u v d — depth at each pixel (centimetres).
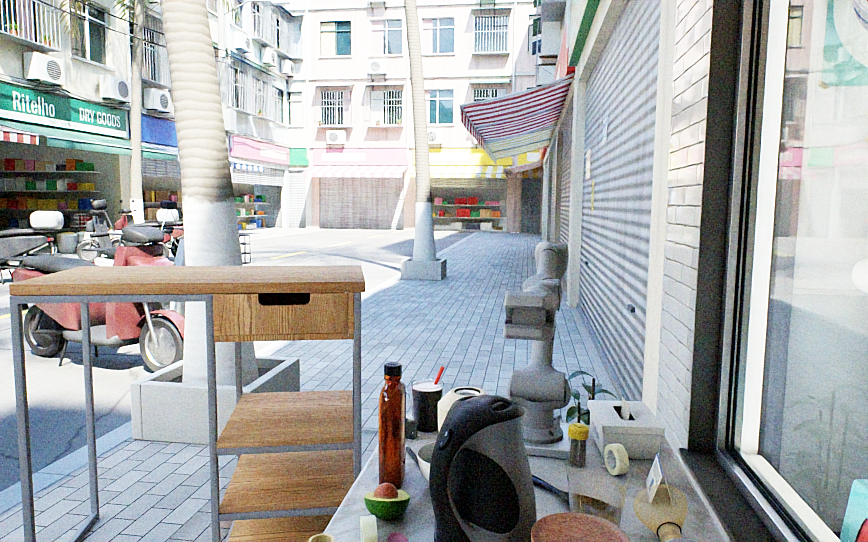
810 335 208.7
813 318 208.0
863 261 183.6
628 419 122.9
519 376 124.6
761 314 185.0
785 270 189.5
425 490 105.5
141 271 213.3
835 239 204.7
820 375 209.6
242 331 189.6
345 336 194.7
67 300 181.4
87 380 230.1
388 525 94.0
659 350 235.6
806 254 206.5
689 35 203.3
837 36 198.2
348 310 194.0
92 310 455.3
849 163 201.7
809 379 210.3
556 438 122.8
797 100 184.1
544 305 96.0
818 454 212.4
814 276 206.9
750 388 187.7
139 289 184.1
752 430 188.9
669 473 113.3
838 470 211.9
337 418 214.7
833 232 204.6
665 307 227.4
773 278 184.9
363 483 107.9
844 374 208.4
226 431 201.4
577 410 214.7
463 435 78.8
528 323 103.3
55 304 446.4
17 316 179.8
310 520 224.6
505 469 80.9
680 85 213.7
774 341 192.1
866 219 202.7
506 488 80.8
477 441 79.8
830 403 210.0
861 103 199.3
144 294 185.3
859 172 201.5
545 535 73.0
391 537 89.1
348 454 237.5
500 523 80.7
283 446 195.6
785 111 179.6
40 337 474.3
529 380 123.7
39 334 474.1
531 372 124.8
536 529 74.0
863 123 199.9
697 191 188.7
